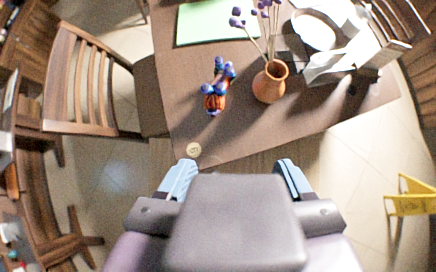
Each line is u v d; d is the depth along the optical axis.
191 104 0.409
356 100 0.381
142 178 1.146
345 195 1.025
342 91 0.388
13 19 0.571
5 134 0.468
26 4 0.679
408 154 0.997
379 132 1.061
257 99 0.377
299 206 0.067
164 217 0.063
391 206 0.955
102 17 1.439
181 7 0.446
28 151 0.996
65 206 1.158
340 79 0.389
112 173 1.167
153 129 0.709
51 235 0.941
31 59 1.031
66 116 0.364
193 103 0.409
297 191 0.085
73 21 1.518
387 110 1.077
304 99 0.392
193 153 0.392
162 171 0.500
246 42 0.423
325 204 0.065
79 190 1.169
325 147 1.089
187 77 0.419
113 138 0.561
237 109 0.399
